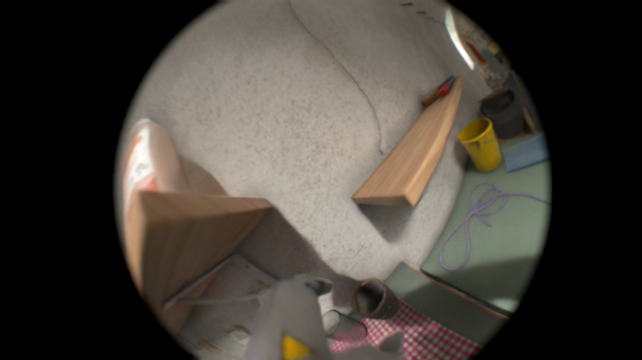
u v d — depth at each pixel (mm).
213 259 104
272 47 147
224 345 147
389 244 294
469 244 212
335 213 259
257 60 148
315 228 247
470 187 325
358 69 242
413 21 268
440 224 344
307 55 186
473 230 228
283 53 164
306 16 132
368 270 280
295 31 147
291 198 230
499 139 438
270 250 222
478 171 317
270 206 190
